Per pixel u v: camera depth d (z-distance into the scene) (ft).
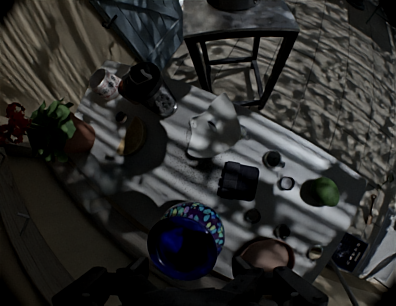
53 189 1.269
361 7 3.316
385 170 2.970
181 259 0.975
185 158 1.476
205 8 1.644
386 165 2.975
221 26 1.550
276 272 0.277
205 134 1.455
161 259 0.766
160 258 0.766
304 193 1.211
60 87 2.409
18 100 1.683
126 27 2.816
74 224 1.082
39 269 0.460
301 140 1.273
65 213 1.117
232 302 0.169
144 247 1.238
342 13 3.739
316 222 1.145
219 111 1.413
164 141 1.541
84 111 1.865
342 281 1.268
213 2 1.549
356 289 1.802
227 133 1.371
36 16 1.197
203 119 1.426
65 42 1.981
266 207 1.272
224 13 1.572
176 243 1.107
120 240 1.150
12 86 1.466
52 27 1.577
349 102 3.534
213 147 1.385
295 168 1.258
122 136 1.657
